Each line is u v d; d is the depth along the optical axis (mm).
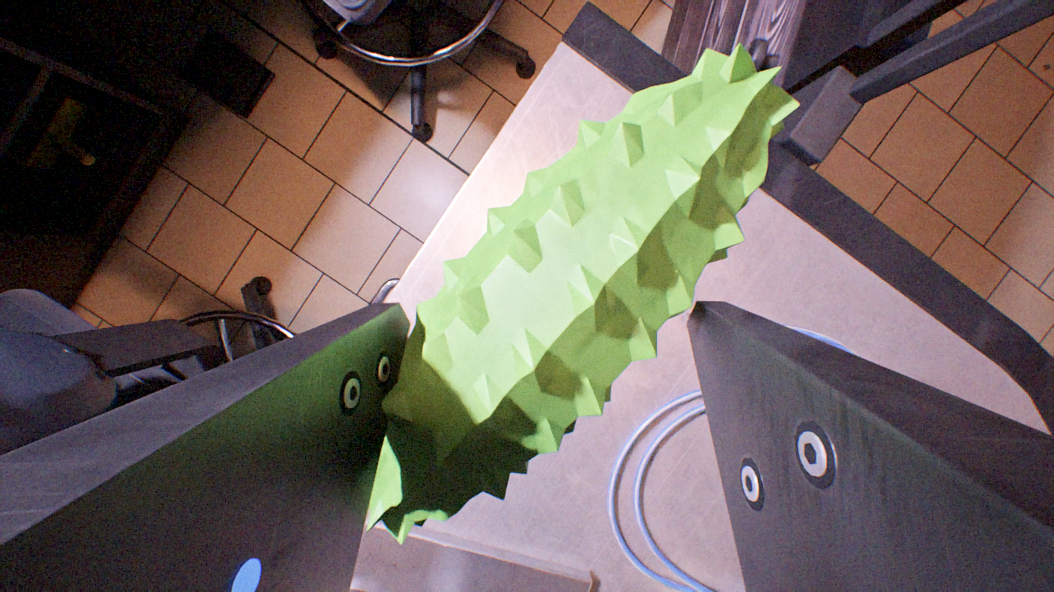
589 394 91
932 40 250
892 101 1127
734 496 79
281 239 1116
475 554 324
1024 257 1169
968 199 1153
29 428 336
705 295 325
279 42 1078
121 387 547
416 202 1117
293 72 1084
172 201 1102
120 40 1068
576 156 98
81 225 1011
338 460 74
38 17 1059
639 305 88
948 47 240
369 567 323
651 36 1099
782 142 322
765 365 67
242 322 1131
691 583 336
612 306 85
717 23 660
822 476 52
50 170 1000
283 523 59
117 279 1114
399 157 1107
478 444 91
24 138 959
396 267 1129
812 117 312
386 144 1104
